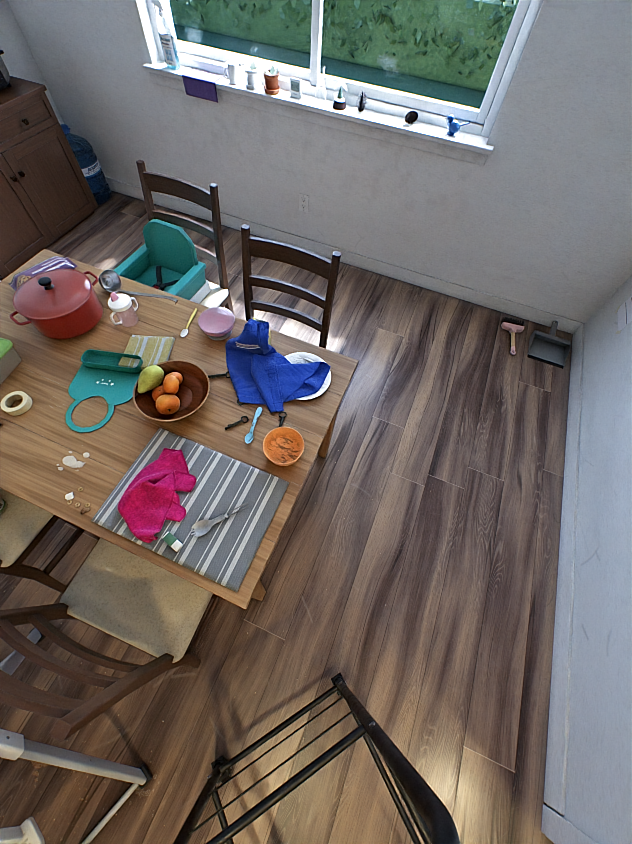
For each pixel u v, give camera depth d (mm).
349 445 1936
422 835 658
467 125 1846
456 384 2176
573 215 1913
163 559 916
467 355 2296
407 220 2274
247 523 968
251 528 961
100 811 1206
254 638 1474
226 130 2268
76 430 1080
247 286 1506
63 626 1463
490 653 1487
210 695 1374
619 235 1904
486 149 1798
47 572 1376
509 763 1317
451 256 2348
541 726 1375
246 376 1208
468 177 1962
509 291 2384
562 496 1848
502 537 1728
